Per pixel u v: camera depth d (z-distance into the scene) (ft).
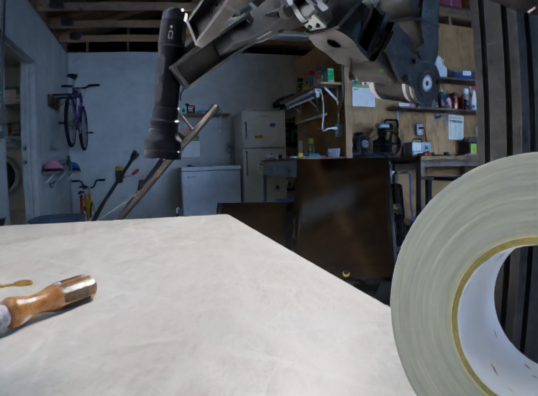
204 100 21.133
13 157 16.865
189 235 2.712
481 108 1.349
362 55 1.625
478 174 0.521
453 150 15.618
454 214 0.551
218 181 19.414
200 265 1.872
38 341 1.015
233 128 21.601
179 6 14.869
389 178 7.616
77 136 19.742
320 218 7.442
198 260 1.975
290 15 1.154
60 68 18.009
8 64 18.362
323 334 1.064
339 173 7.806
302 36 17.856
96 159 20.052
